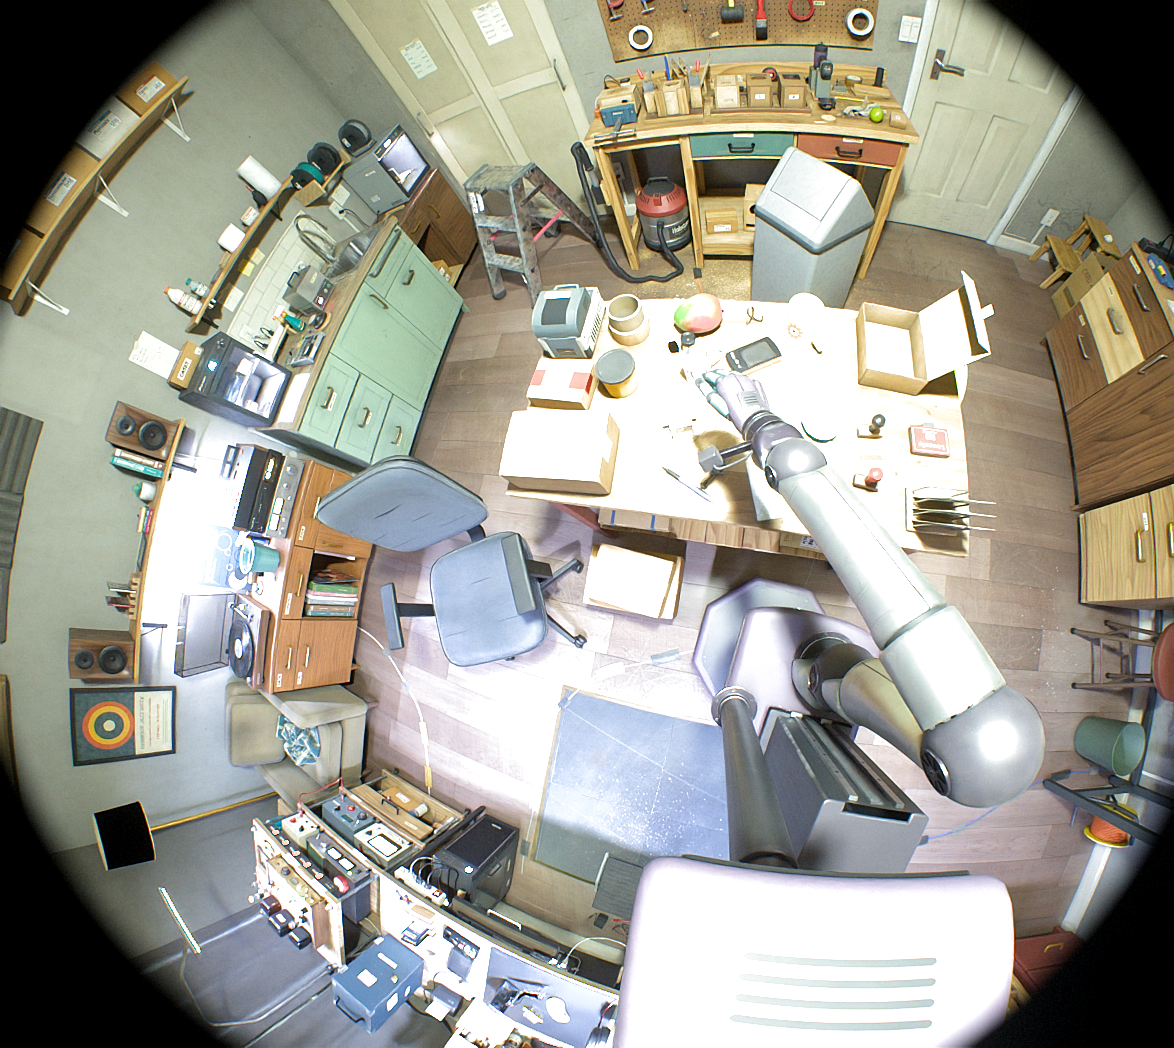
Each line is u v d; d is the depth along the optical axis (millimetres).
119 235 656
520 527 1881
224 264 1086
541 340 900
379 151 1442
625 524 1369
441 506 1067
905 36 616
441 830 1417
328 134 1358
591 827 1460
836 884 98
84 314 639
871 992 59
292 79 987
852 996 60
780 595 1236
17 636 490
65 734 610
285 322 1587
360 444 1749
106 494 878
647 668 1560
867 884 94
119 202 594
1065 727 872
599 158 1316
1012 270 1297
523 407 2032
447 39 1033
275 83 924
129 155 533
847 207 915
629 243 1824
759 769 336
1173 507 496
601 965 1145
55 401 613
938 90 769
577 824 1481
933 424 645
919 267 1502
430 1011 656
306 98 1121
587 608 1694
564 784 1544
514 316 2221
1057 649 974
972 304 475
